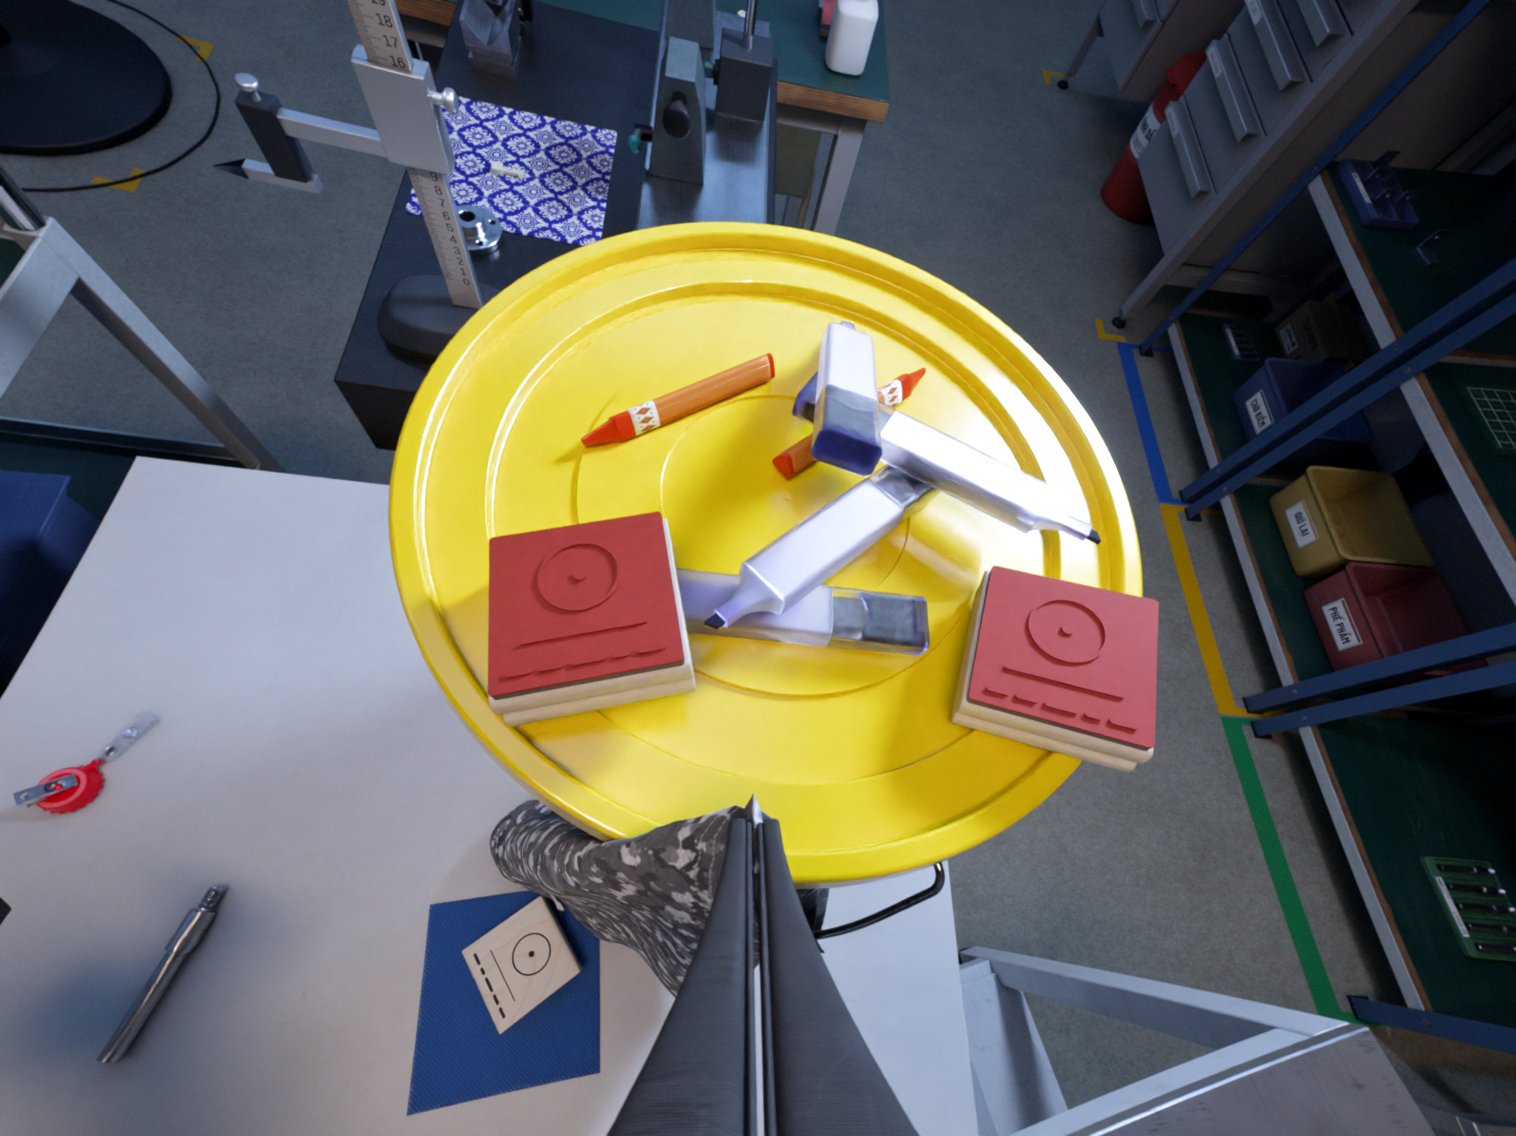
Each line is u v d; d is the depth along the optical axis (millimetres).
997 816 234
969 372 337
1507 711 1515
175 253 1636
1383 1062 603
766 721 250
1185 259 1897
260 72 1927
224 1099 465
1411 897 1325
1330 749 1432
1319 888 1450
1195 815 1471
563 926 532
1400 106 1618
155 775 533
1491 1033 1170
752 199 723
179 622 582
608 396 300
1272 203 1804
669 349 318
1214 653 1656
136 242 1630
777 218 2067
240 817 529
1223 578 1760
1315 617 1558
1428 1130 588
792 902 116
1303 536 1600
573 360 305
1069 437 327
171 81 1852
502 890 536
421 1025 493
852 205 2151
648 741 239
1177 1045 1276
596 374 304
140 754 537
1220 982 1335
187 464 641
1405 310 1403
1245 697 1611
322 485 654
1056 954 1303
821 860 218
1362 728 1466
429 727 577
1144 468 1881
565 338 302
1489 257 1514
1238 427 1800
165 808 525
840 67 994
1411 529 1573
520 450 281
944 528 298
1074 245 2247
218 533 619
